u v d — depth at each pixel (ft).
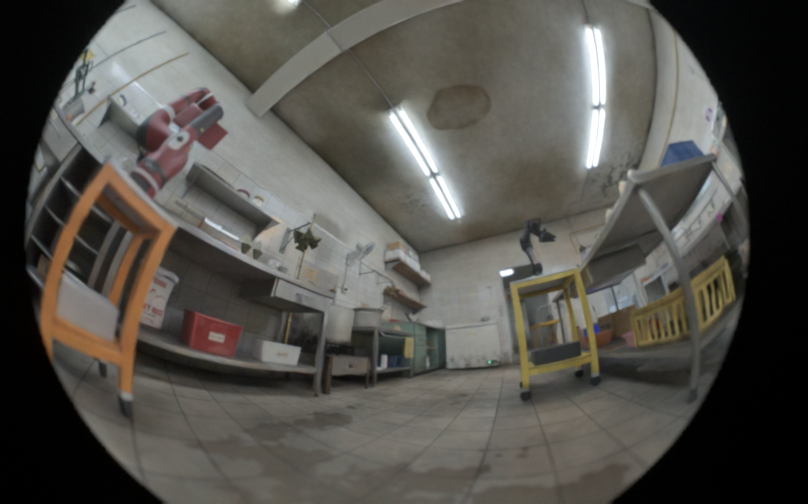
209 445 0.678
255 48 4.374
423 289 15.408
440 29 4.199
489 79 5.548
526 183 9.822
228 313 4.143
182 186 3.678
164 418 0.643
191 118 1.804
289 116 7.192
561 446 0.755
